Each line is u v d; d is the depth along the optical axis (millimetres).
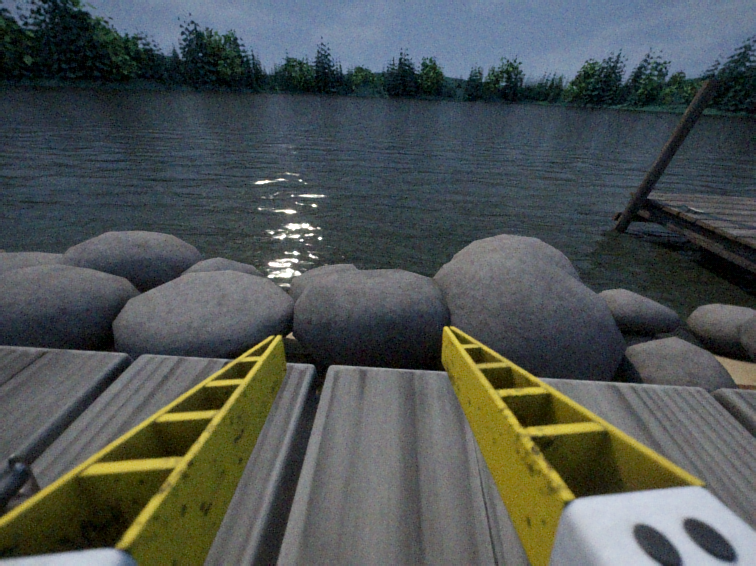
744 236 1687
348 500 124
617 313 1225
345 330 698
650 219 2312
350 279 876
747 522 123
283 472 135
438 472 134
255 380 72
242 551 109
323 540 112
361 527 116
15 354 183
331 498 124
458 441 146
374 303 726
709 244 1867
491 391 62
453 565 108
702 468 140
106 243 1199
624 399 172
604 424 52
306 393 169
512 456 53
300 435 159
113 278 926
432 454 141
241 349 778
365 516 119
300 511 120
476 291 736
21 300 754
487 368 73
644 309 1196
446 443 145
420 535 115
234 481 60
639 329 1212
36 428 145
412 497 125
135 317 782
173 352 712
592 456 53
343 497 124
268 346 91
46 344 756
